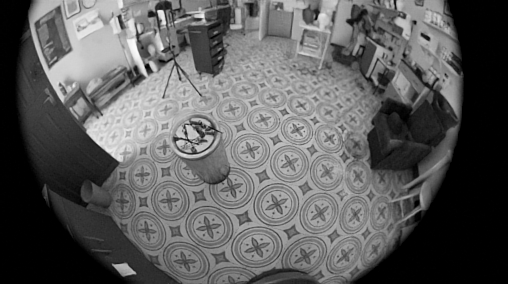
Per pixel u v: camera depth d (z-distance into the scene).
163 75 2.274
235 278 0.257
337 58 2.473
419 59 0.698
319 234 0.478
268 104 1.655
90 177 0.544
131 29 1.636
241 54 2.801
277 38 3.664
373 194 0.557
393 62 1.367
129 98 1.773
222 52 2.108
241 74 2.198
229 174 1.003
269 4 3.476
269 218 0.680
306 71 2.248
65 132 0.387
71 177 0.327
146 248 0.338
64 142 0.359
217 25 1.892
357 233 0.334
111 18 1.444
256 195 0.847
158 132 1.320
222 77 2.146
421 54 0.640
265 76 2.139
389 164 0.523
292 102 1.663
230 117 1.513
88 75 1.301
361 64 2.195
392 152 0.535
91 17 1.060
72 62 0.953
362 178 0.741
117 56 1.807
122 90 1.949
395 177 0.547
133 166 0.946
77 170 0.422
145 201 0.701
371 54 1.771
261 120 1.466
